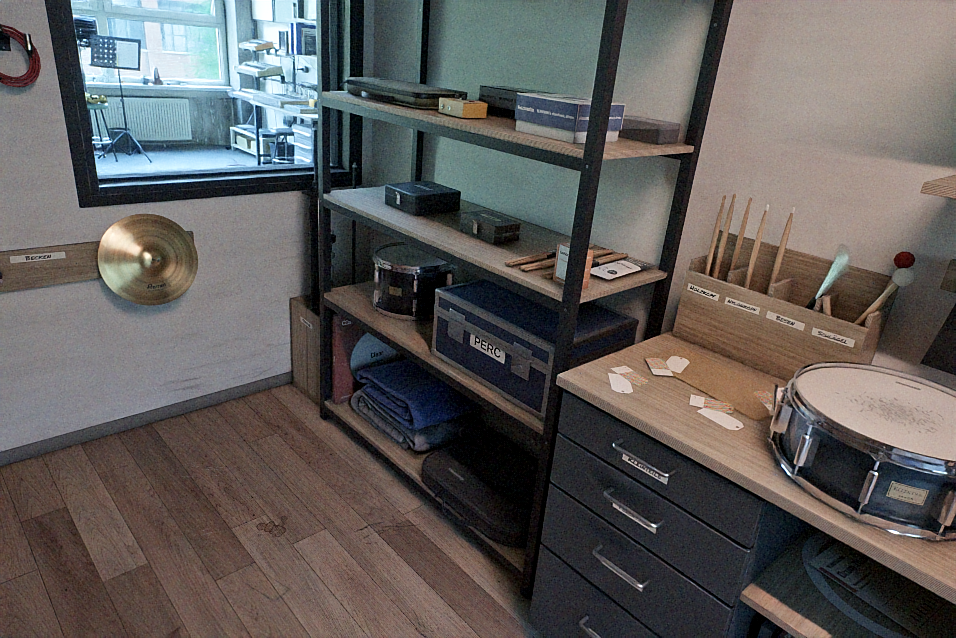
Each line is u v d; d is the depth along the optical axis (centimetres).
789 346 167.9
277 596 205.6
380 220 232.1
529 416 197.2
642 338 217.9
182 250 263.4
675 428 144.2
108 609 196.9
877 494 118.0
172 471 256.8
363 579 214.4
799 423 129.7
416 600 208.3
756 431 146.1
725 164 185.2
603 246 222.2
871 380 139.8
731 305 177.2
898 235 157.7
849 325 156.4
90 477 250.1
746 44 174.7
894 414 126.7
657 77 195.3
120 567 211.6
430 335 244.5
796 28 165.2
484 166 257.5
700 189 192.1
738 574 136.8
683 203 193.2
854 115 159.5
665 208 201.8
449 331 217.6
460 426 274.5
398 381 272.2
